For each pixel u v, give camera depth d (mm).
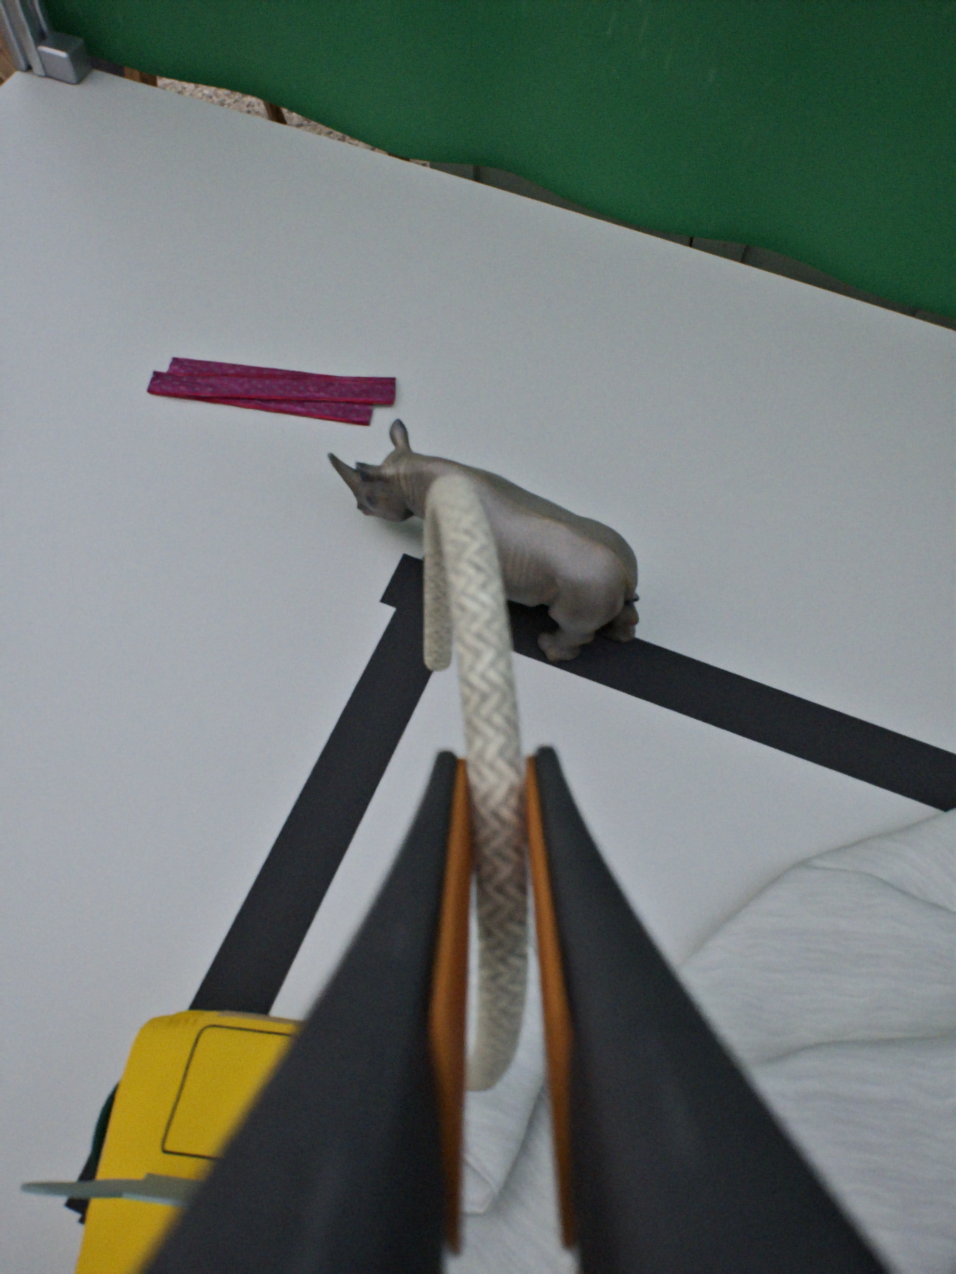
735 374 438
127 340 431
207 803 334
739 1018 295
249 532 387
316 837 330
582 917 81
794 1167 53
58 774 337
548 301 454
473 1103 274
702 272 468
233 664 359
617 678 364
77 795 333
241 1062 250
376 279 455
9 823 328
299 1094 60
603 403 426
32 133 494
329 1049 65
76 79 511
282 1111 59
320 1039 66
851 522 403
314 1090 61
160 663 358
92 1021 300
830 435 424
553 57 432
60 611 366
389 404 420
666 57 405
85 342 429
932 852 319
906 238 436
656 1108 57
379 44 448
